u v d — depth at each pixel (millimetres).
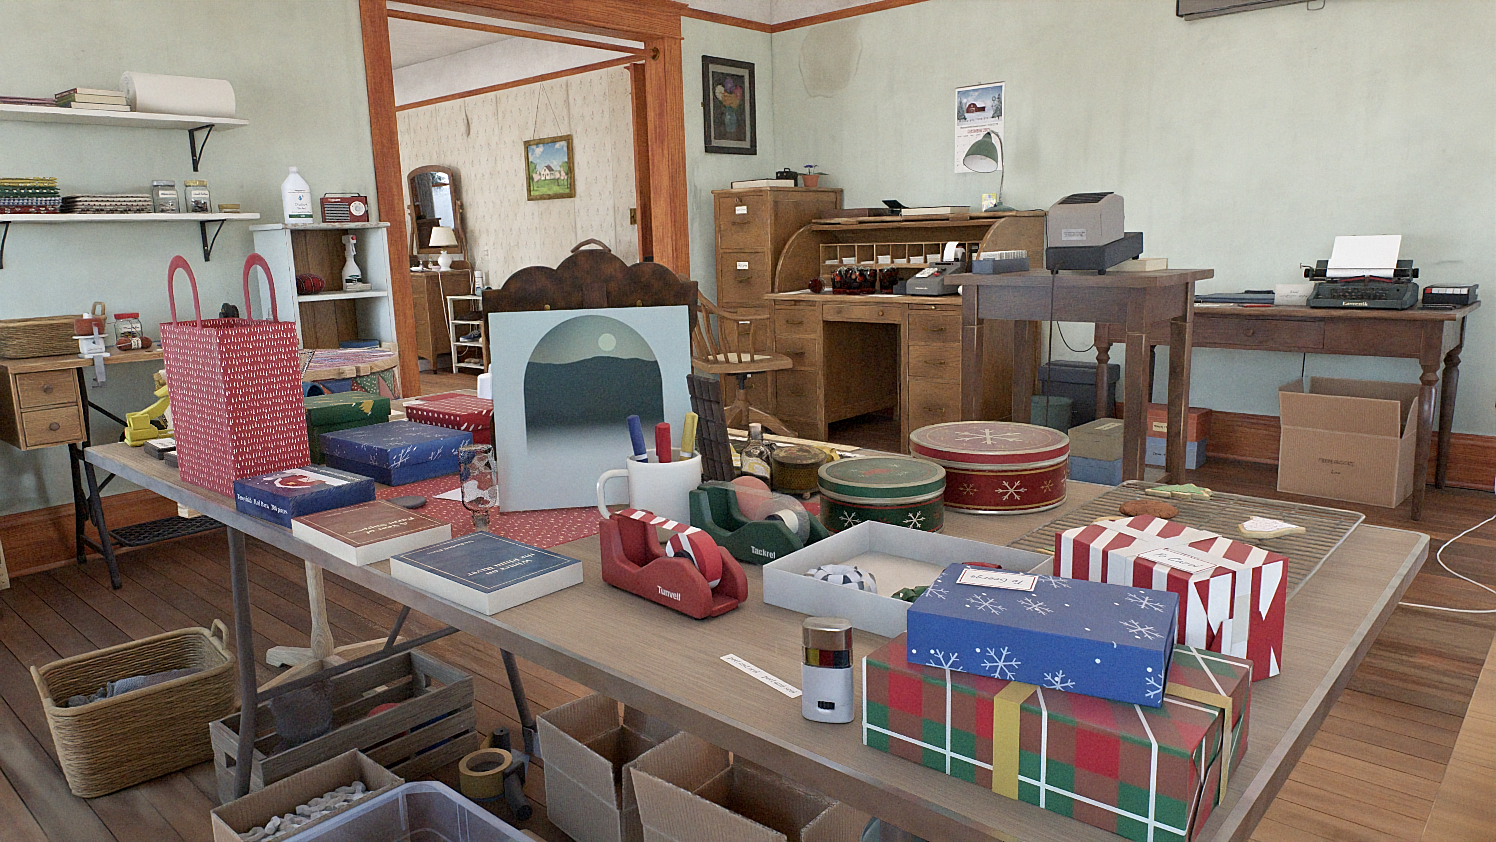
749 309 5431
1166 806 517
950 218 4788
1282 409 3821
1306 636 786
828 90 5668
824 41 5635
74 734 1905
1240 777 590
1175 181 4466
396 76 8770
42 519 3370
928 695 602
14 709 2349
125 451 1657
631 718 1914
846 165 5664
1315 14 4004
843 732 657
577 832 1760
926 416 4633
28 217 3063
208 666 2238
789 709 691
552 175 7467
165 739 2013
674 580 864
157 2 3490
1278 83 4130
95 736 1926
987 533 1074
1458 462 3893
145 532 3385
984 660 598
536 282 1403
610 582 939
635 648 801
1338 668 727
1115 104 4593
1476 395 3837
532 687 2383
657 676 749
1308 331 3605
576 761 1710
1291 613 832
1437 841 556
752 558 989
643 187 5635
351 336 4084
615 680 751
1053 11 4722
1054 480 1154
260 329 1303
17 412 2931
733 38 5650
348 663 1820
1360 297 3545
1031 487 1137
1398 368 3997
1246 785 581
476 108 8025
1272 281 4260
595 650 799
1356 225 4019
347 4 3990
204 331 1294
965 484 1144
